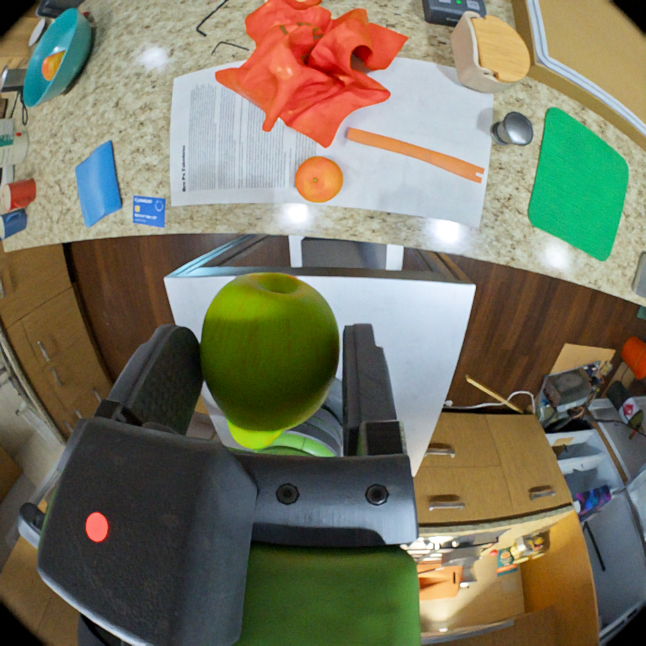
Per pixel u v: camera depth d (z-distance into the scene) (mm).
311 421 381
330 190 307
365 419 66
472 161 292
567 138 228
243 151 333
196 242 1387
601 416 1314
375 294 376
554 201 283
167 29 217
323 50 193
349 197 348
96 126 313
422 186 324
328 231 376
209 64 262
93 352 1904
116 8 157
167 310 1652
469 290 349
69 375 1605
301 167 299
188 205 383
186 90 285
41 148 329
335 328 117
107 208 368
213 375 100
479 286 1263
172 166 352
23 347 1123
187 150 337
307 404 106
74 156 344
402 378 439
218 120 311
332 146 316
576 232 293
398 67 245
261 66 198
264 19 192
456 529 879
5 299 936
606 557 558
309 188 307
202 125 316
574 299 1167
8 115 248
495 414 1660
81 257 1568
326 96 275
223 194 368
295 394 100
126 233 421
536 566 820
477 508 969
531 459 1170
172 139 329
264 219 380
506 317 1312
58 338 1486
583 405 1271
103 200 360
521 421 1449
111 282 1627
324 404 419
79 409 1695
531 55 158
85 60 216
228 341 96
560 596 481
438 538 901
